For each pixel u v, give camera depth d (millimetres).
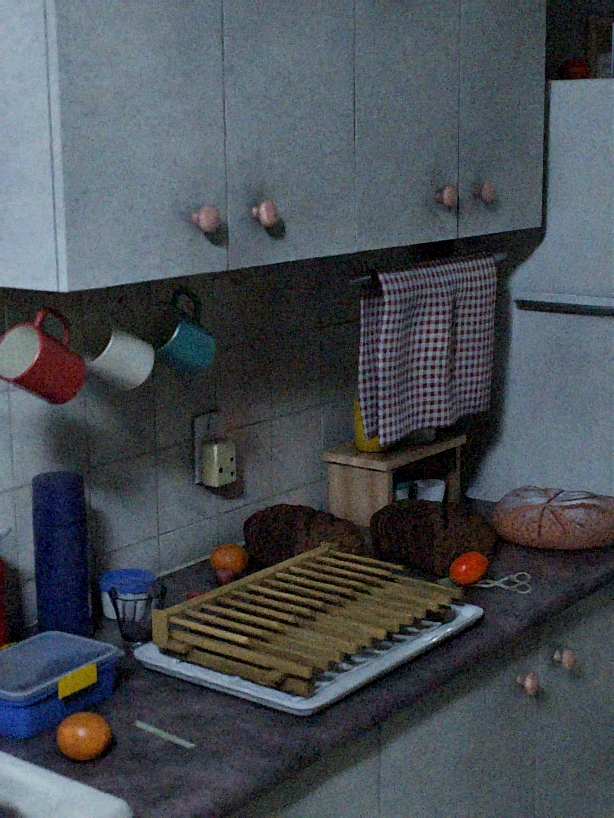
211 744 1708
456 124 2328
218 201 1877
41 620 2037
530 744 2252
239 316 2435
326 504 2709
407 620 1975
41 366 1767
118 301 1909
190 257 1846
